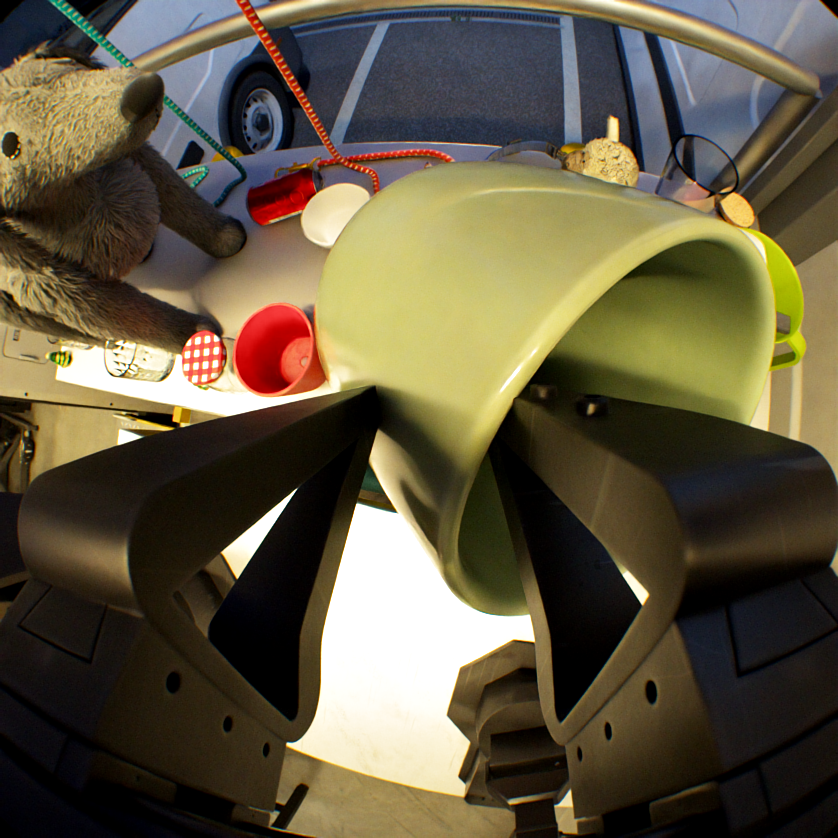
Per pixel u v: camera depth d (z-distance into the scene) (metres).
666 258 0.121
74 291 0.274
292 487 0.054
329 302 0.136
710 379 0.132
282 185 0.471
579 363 0.212
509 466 0.075
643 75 1.259
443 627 0.481
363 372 0.106
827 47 0.216
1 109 0.089
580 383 0.209
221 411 0.536
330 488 0.075
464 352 0.072
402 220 0.109
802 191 0.300
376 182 0.508
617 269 0.058
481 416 0.066
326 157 0.536
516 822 0.246
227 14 1.078
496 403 0.064
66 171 0.154
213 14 1.006
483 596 0.104
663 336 0.153
